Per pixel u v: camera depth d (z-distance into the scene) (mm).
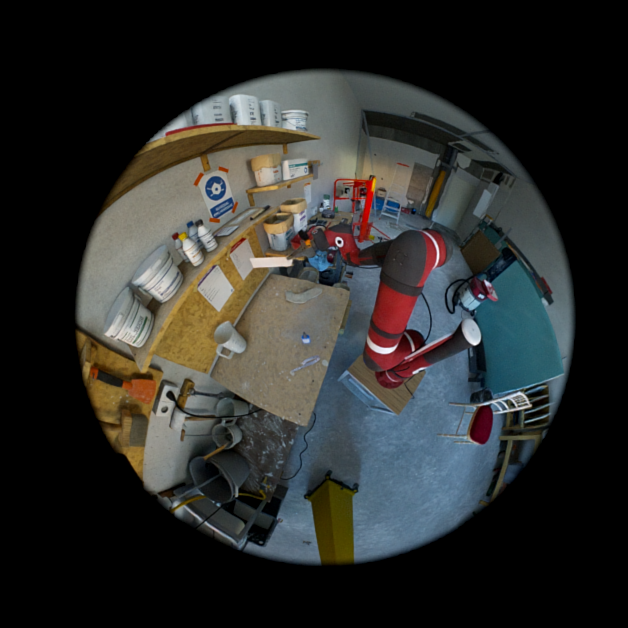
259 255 804
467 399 1145
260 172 418
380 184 3641
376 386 761
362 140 1978
